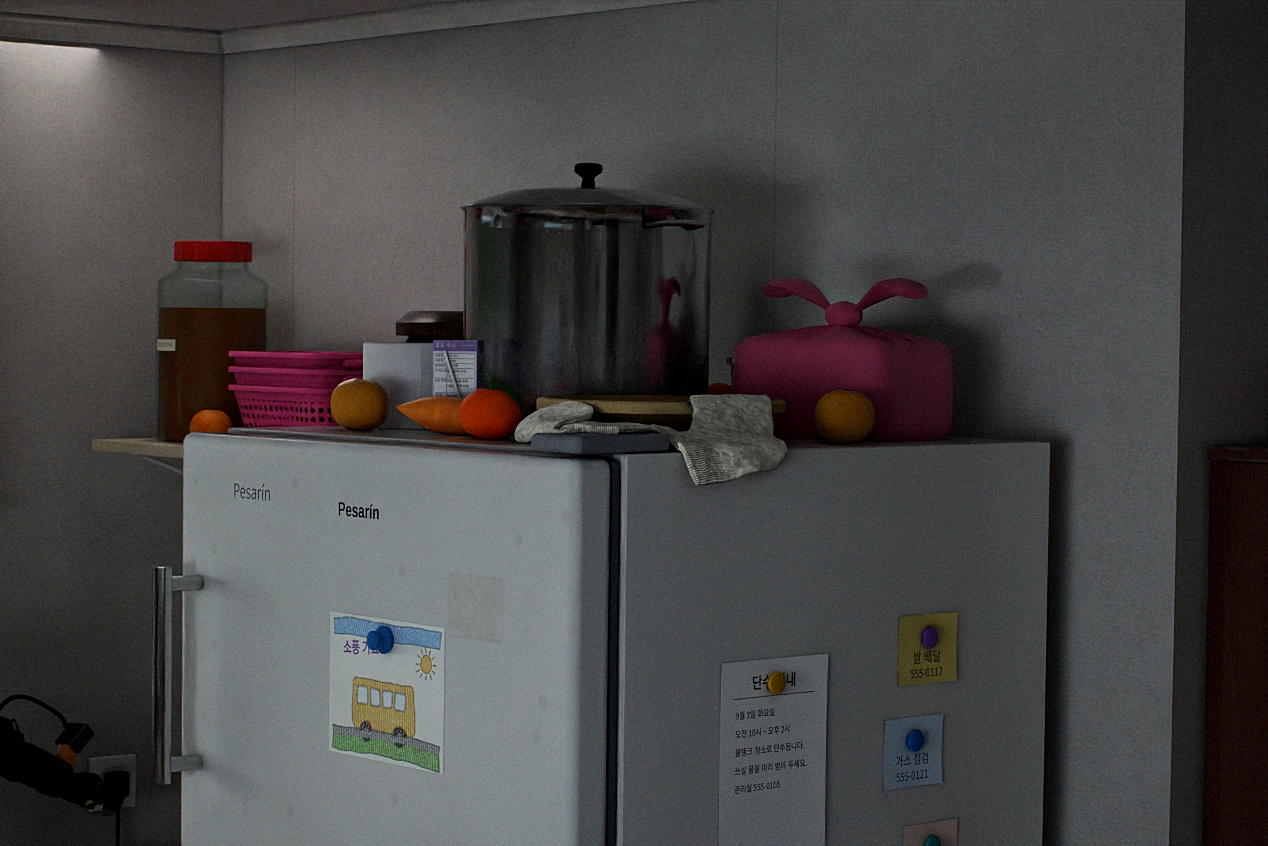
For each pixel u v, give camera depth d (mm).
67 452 4373
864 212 3484
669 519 2823
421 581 2925
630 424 2825
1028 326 3290
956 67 3368
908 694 3061
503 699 2827
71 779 4207
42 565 4351
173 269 4488
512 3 3957
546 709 2777
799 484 2941
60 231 4352
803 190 3562
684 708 2844
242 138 4499
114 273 4418
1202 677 3175
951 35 3373
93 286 4394
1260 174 3215
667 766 2832
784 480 2926
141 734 4477
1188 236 3132
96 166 4390
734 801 2894
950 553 3097
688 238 3310
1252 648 3120
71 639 4388
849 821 3007
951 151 3376
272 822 3133
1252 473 3117
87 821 4418
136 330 4447
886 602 3033
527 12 3949
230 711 3193
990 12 3327
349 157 4284
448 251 4105
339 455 3030
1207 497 3170
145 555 4472
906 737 3060
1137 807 3179
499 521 2828
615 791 2795
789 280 3266
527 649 2797
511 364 3283
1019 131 3296
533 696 2791
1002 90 3315
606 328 3257
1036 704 3201
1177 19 3123
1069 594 3249
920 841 3080
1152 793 3163
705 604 2859
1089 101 3218
